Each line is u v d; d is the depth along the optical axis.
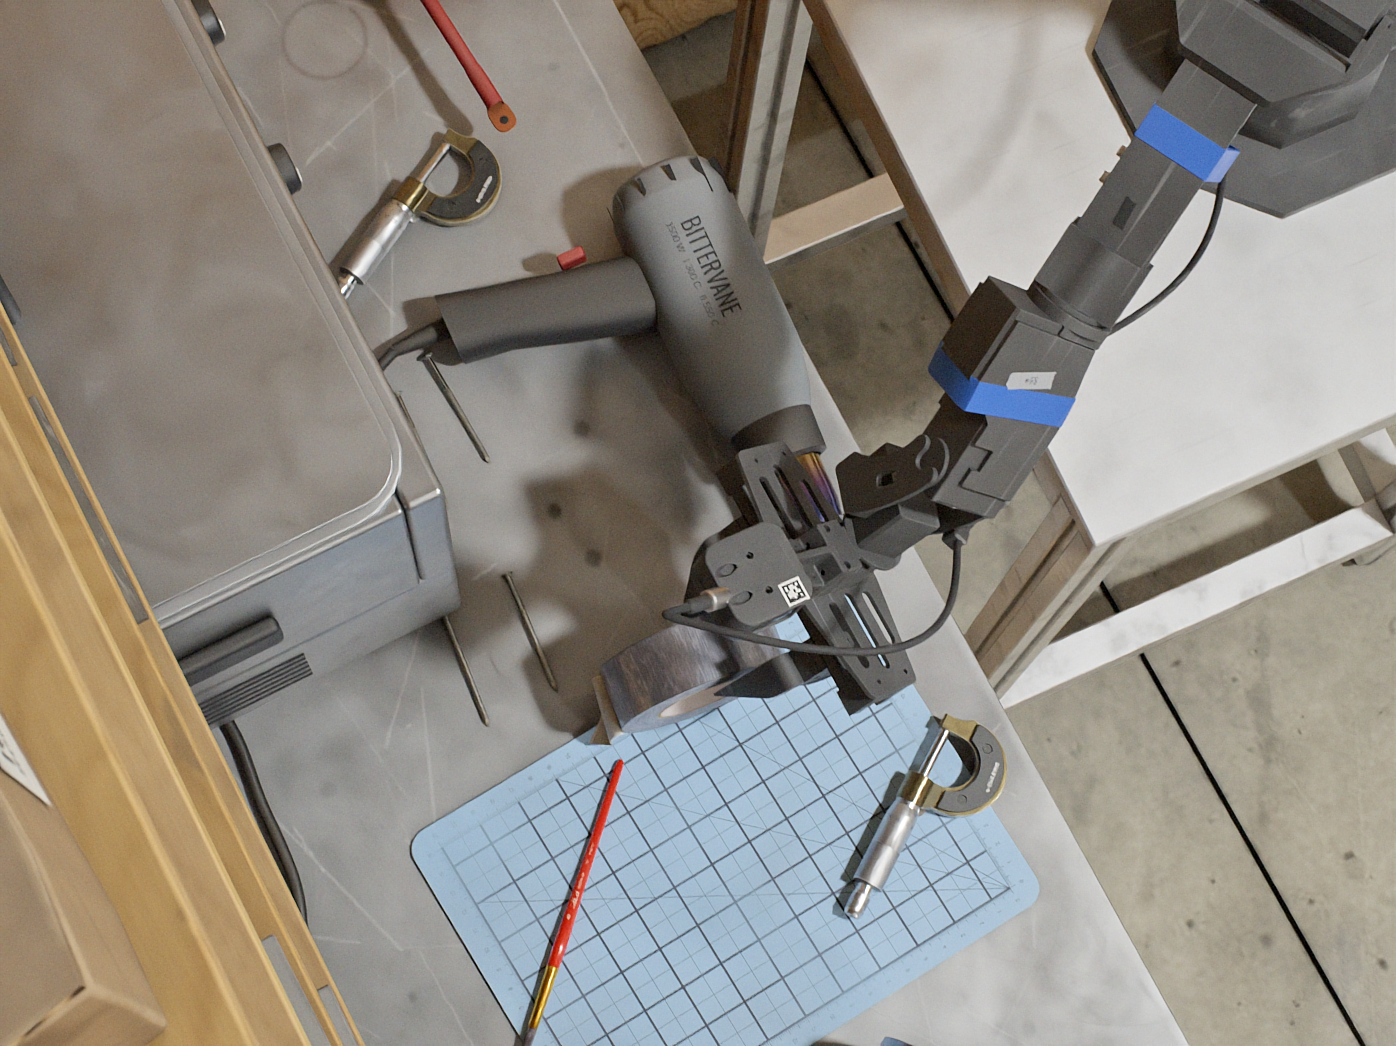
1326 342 1.667
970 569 2.487
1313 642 2.490
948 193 1.675
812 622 1.455
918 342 2.536
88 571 0.957
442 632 1.610
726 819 1.591
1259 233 1.682
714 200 1.613
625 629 1.617
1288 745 2.466
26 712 0.585
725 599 1.360
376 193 1.673
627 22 2.492
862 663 1.470
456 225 1.664
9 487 0.779
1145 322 1.663
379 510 1.334
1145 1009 1.582
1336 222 1.687
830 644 1.433
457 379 1.648
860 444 2.509
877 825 1.596
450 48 1.699
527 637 1.612
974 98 1.692
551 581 1.621
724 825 1.590
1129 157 1.330
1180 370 1.657
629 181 1.621
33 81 1.372
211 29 1.606
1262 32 1.294
